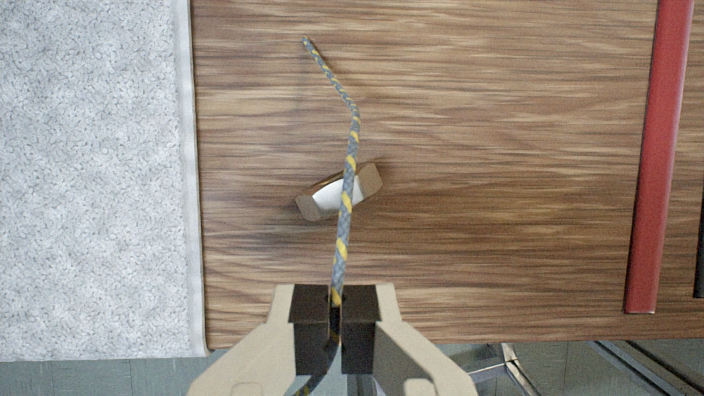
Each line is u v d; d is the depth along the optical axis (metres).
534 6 0.199
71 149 0.192
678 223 0.222
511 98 0.206
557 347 1.161
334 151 0.204
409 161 0.207
